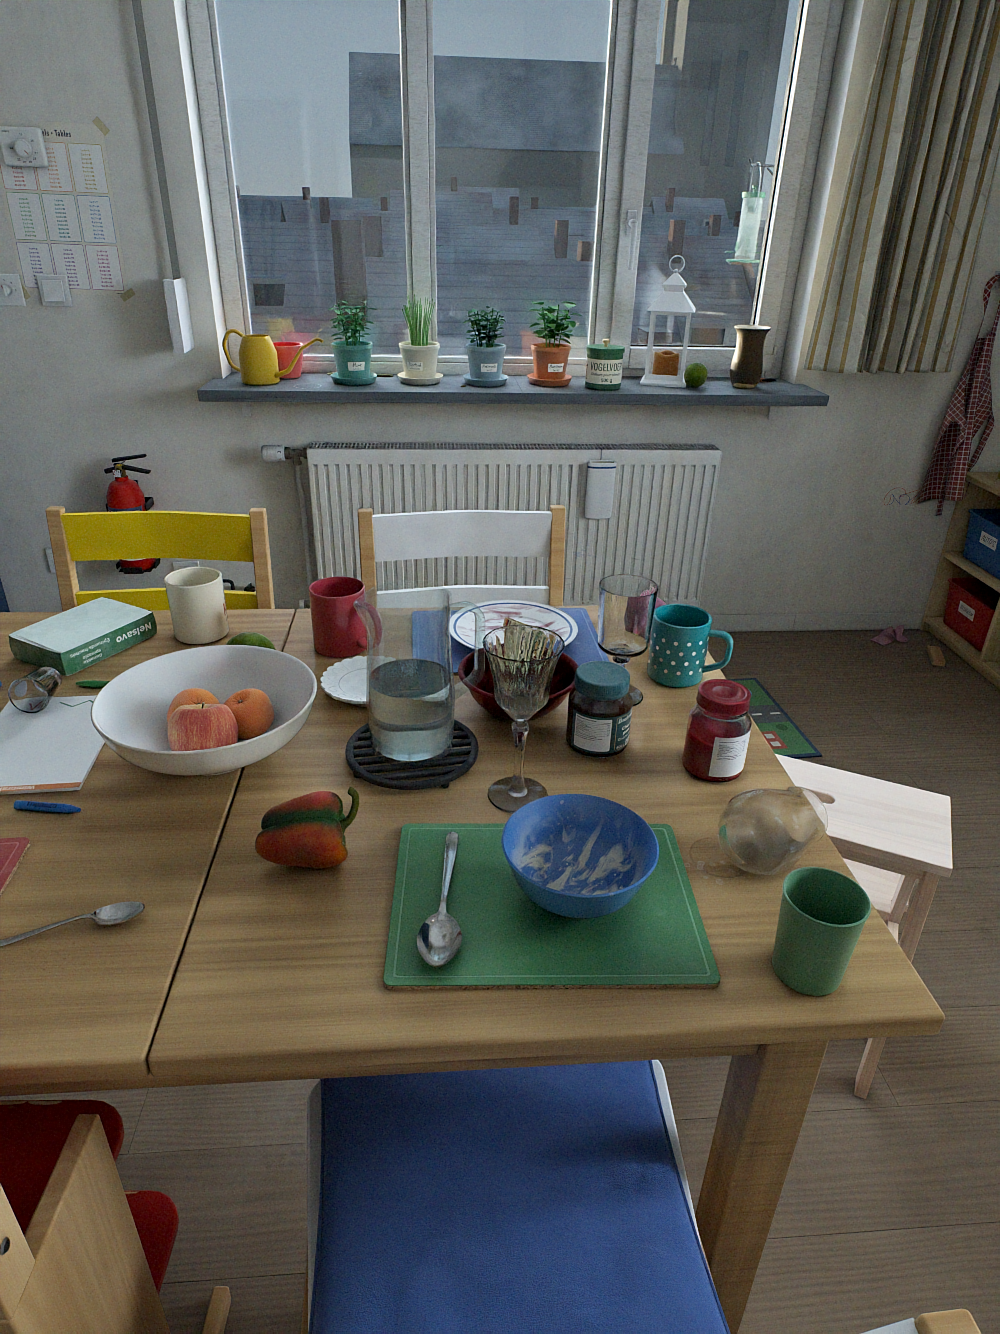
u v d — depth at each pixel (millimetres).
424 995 703
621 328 2661
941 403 2756
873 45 2273
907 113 2268
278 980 713
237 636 1130
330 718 1087
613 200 2506
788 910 691
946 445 2823
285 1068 661
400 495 2631
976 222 2393
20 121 2204
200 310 2451
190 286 2420
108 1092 1424
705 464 2657
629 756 1025
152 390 2545
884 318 2478
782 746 2408
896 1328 428
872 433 2785
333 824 803
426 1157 843
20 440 2584
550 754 1025
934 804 1365
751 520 2898
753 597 3041
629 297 2619
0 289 2367
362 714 1097
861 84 2313
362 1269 757
